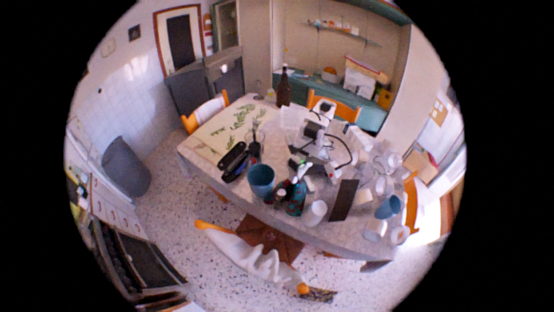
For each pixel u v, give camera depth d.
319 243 0.427
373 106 1.144
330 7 0.728
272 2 0.809
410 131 0.955
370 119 1.243
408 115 0.875
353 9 0.565
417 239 0.587
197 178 1.406
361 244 0.327
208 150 0.624
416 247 0.515
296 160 0.305
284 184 0.398
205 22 1.243
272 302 0.606
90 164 0.410
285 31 1.374
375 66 1.046
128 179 0.929
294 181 0.364
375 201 0.429
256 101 0.910
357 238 0.347
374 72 0.940
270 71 1.653
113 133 0.918
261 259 0.404
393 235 0.297
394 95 0.925
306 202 0.463
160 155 1.634
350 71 1.166
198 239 0.983
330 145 0.488
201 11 1.006
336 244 0.349
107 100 0.644
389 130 1.205
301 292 0.203
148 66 1.005
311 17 1.008
